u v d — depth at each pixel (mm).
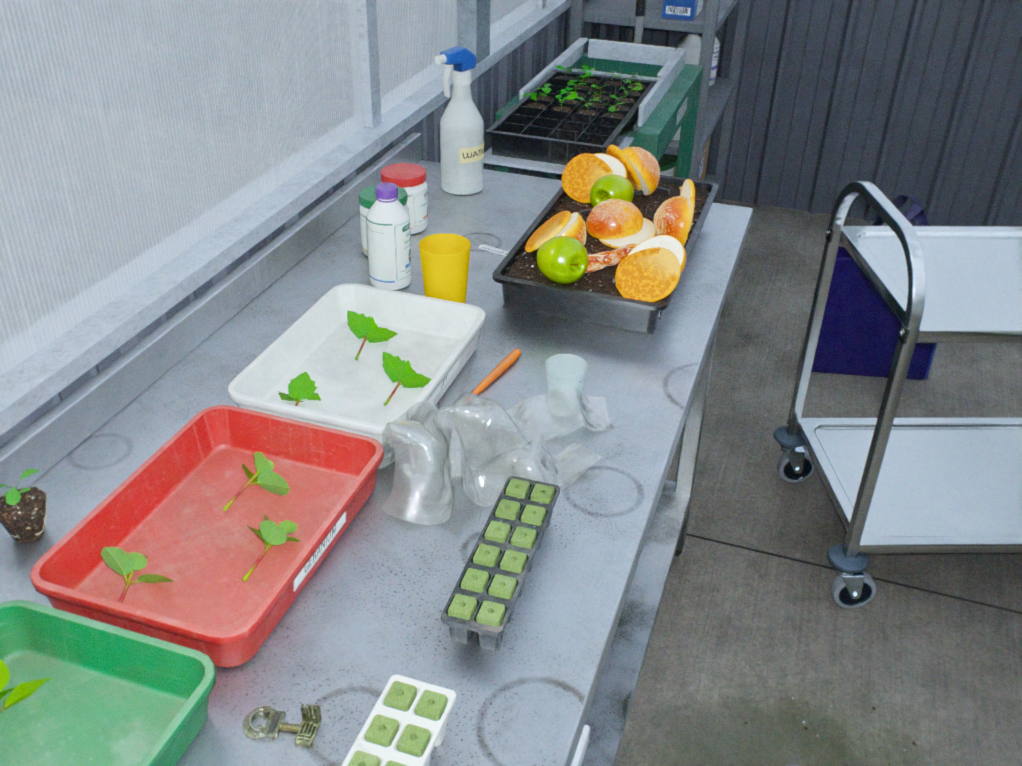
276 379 1403
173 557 1113
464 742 921
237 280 1570
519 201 2006
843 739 2011
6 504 1110
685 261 1553
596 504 1212
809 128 4125
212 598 1062
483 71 2521
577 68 3000
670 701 2079
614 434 1336
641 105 2438
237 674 981
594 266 1625
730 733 2016
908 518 2307
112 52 1317
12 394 1204
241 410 1257
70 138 1273
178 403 1373
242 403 1285
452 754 909
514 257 1662
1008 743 2015
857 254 2224
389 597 1073
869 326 3076
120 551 1044
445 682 978
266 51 1662
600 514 1197
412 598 1072
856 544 2210
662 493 2340
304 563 1038
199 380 1423
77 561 1067
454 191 2020
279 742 916
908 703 2092
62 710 937
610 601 1076
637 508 1208
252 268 1605
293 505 1192
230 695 959
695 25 3119
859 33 3889
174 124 1467
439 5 2313
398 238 1619
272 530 1090
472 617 995
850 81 3987
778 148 4209
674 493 2341
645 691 2099
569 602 1073
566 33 3274
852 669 2164
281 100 1736
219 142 1583
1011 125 3883
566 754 913
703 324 1597
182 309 1473
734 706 2072
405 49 2181
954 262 2205
